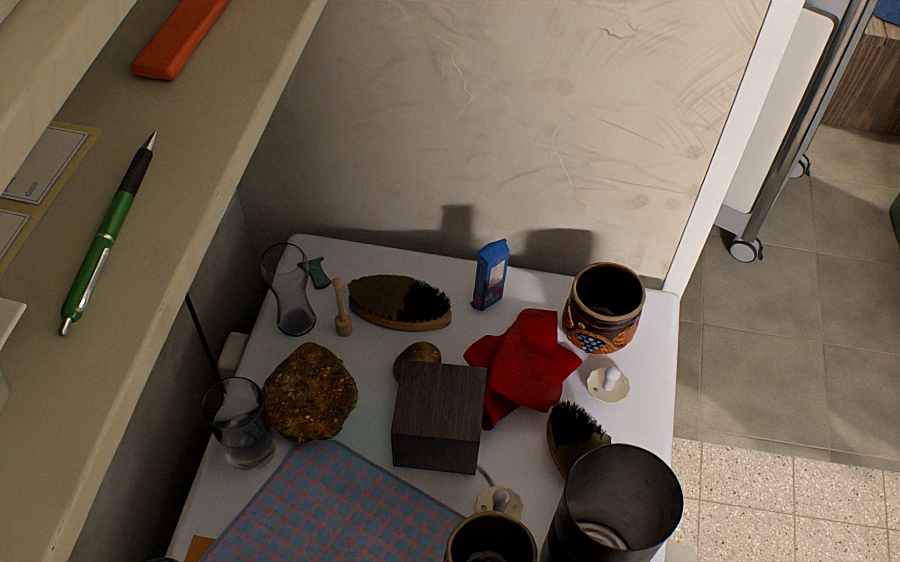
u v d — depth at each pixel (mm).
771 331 2098
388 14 879
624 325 983
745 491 1842
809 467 1878
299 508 922
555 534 789
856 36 1868
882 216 2338
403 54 919
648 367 1039
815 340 2084
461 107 966
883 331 2103
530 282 1113
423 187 1090
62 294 418
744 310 2135
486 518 832
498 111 961
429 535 906
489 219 1116
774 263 2228
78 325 407
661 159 972
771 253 2248
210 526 908
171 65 506
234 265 1209
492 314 1082
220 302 1179
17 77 278
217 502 925
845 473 1869
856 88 2430
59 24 295
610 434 984
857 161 2466
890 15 2275
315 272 1109
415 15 874
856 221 2324
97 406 381
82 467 363
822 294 2170
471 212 1112
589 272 1020
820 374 2025
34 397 383
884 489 1847
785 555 1755
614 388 1010
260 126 507
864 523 1797
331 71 958
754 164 1850
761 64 839
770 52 826
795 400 1981
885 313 2137
